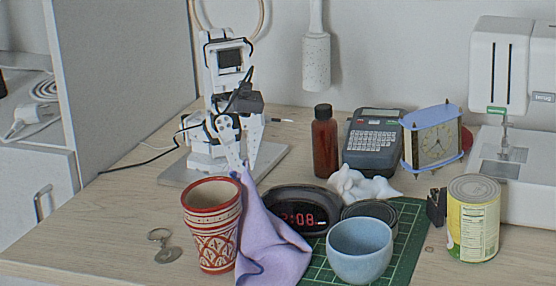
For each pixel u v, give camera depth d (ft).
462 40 4.383
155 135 4.383
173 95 4.635
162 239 3.350
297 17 4.608
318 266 3.177
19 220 3.933
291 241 3.234
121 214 3.576
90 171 3.887
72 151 3.752
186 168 3.919
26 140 3.847
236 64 3.125
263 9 4.499
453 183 3.270
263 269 3.153
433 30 4.409
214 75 3.094
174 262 3.217
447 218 3.252
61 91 3.669
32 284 3.291
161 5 4.432
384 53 4.537
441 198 3.372
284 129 4.461
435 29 4.404
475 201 3.128
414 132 3.704
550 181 3.406
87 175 3.866
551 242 3.361
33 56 5.038
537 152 3.675
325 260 3.217
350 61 4.612
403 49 4.497
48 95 4.371
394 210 3.421
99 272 3.150
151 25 4.344
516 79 3.342
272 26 4.672
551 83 3.326
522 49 3.293
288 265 3.118
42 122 4.052
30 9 4.995
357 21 4.515
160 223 3.503
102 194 3.750
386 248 2.971
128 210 3.610
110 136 4.034
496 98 3.397
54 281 3.193
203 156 3.951
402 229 3.442
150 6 4.320
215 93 3.086
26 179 3.827
